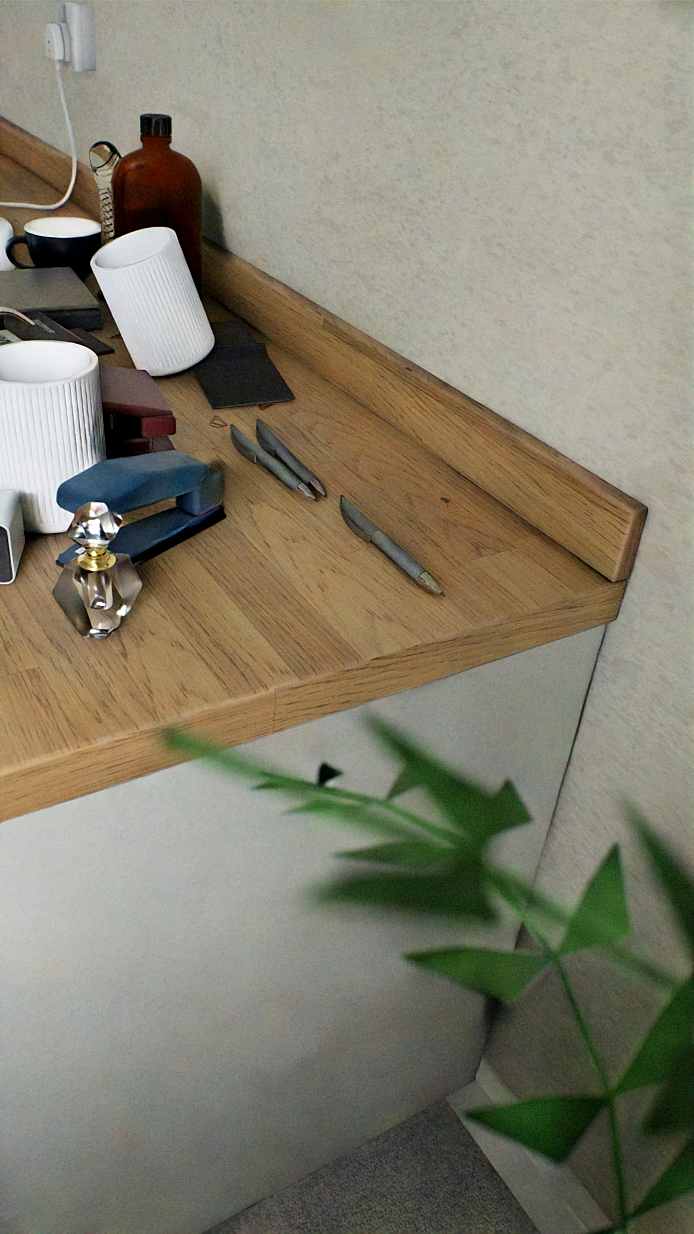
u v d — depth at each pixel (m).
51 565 0.675
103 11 1.307
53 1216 0.780
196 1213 0.913
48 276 1.106
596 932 0.103
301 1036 0.833
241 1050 0.793
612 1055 0.886
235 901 0.681
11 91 1.746
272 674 0.597
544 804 0.840
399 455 0.864
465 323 0.818
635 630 0.735
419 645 0.637
